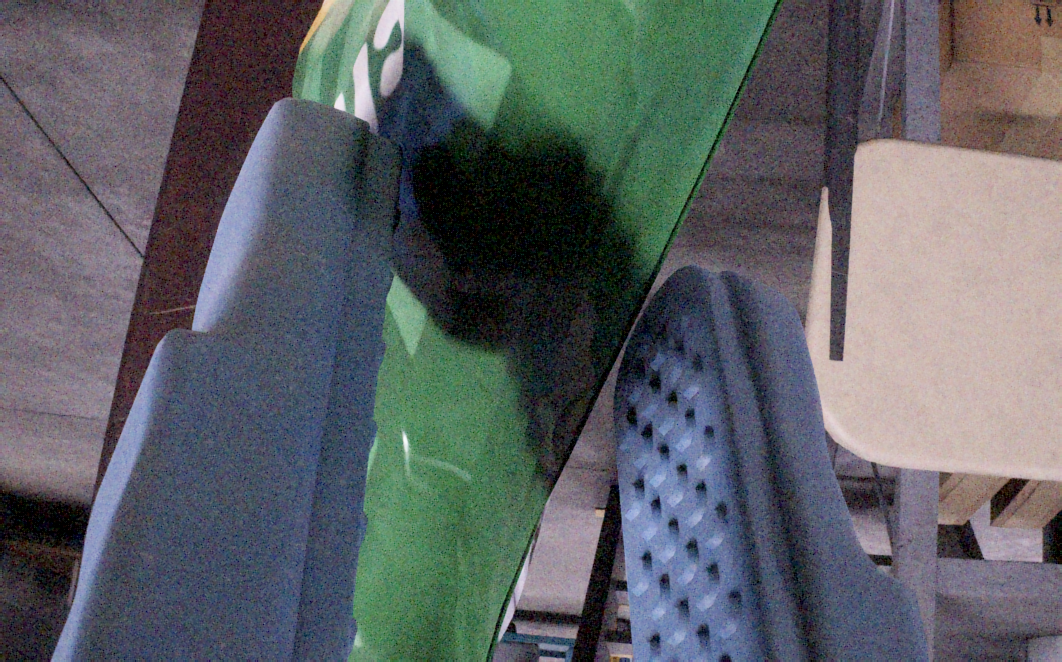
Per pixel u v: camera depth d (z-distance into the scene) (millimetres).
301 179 107
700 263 2779
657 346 126
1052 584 1246
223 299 95
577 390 99
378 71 133
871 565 101
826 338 843
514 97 108
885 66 1657
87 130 2535
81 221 2939
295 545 78
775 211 2532
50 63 2316
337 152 111
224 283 97
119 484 83
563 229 105
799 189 2443
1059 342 843
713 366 115
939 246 857
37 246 3105
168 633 69
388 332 132
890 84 1902
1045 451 827
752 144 2315
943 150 871
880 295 849
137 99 2404
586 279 101
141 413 83
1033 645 1446
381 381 133
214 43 999
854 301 848
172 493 77
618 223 94
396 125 127
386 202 110
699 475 110
